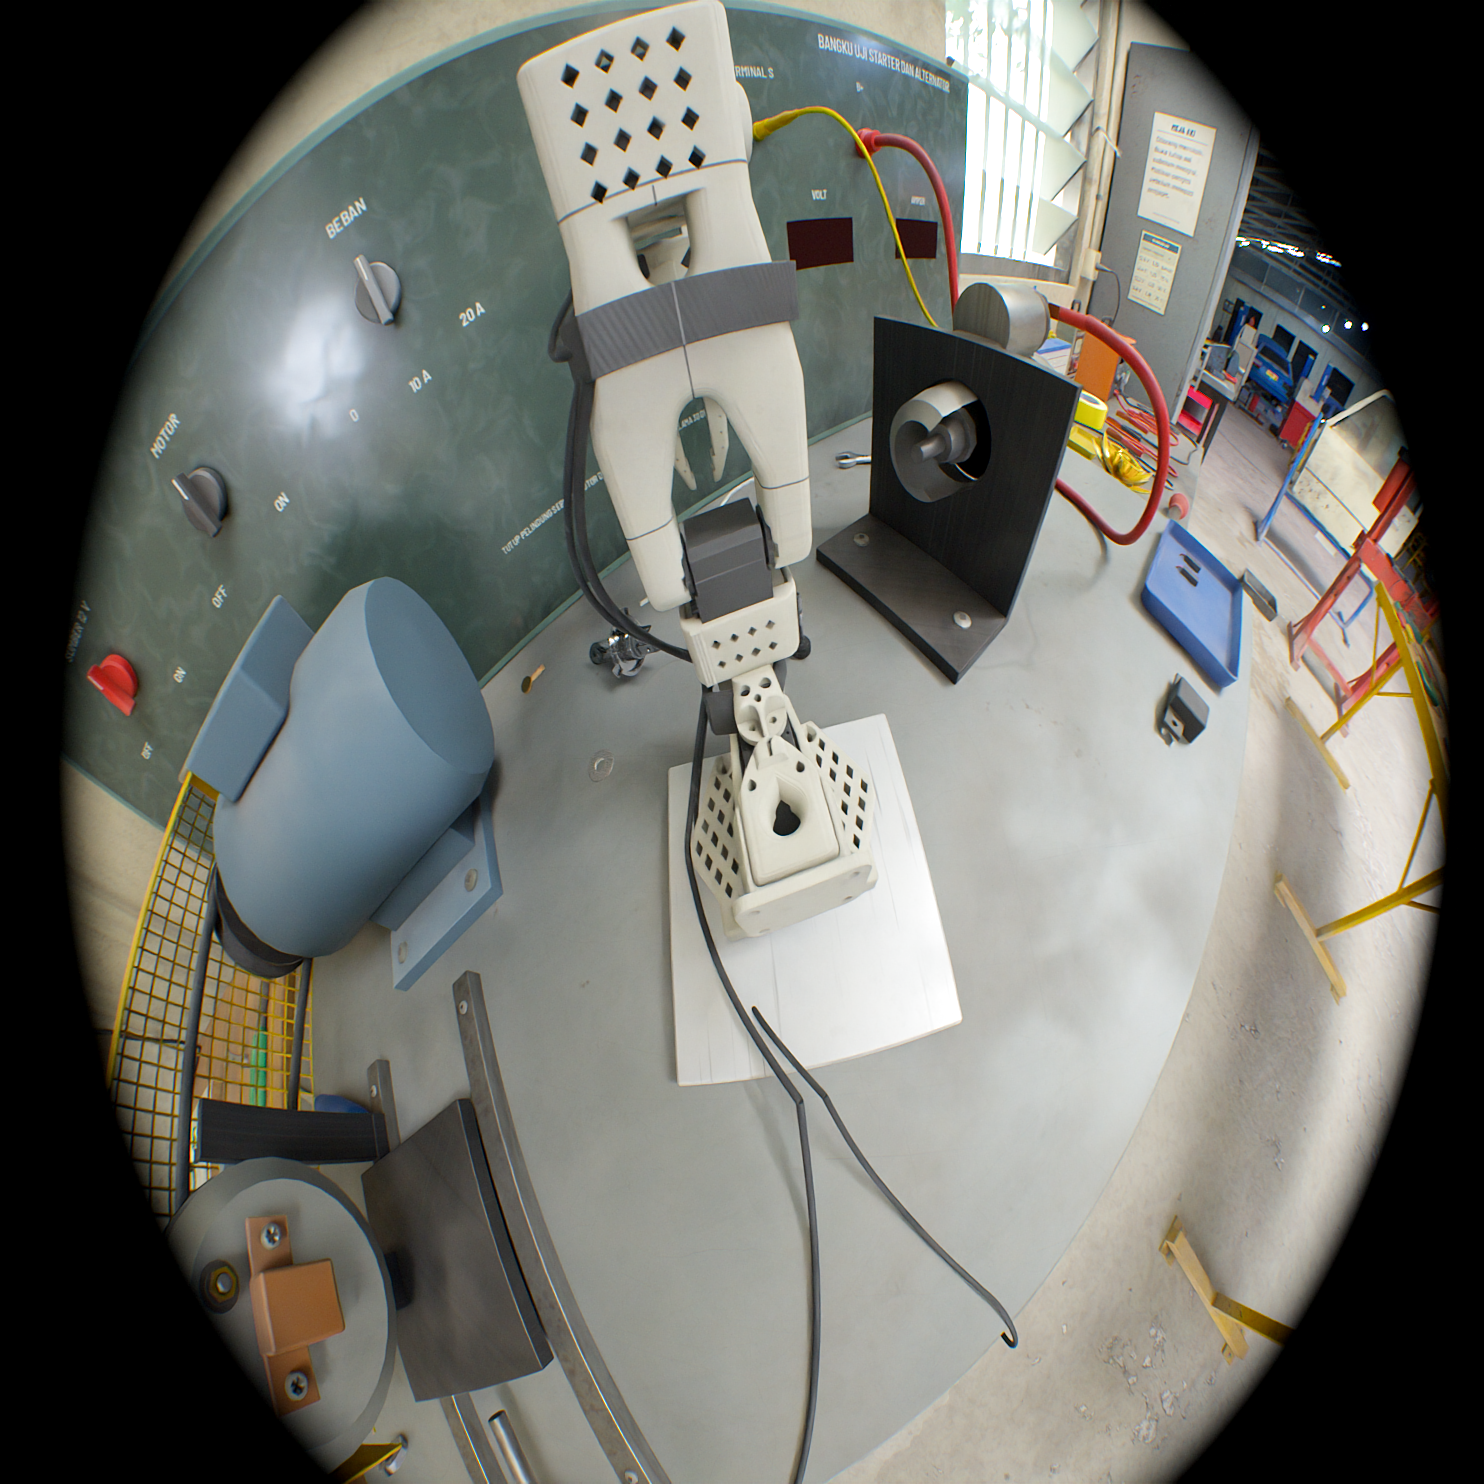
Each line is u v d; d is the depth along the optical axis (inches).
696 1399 3.75
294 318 3.26
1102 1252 17.03
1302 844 22.99
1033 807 8.06
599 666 12.92
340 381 5.14
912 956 6.70
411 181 3.52
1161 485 7.05
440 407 7.74
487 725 10.29
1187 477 20.36
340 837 5.58
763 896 4.53
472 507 10.18
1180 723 7.46
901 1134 5.82
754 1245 5.29
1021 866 7.55
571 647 13.79
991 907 7.34
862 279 13.16
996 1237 4.42
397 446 7.38
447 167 3.89
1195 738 7.19
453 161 3.88
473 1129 6.09
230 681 3.22
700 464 15.07
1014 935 6.96
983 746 9.04
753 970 7.16
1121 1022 5.42
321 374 4.62
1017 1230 4.35
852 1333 4.17
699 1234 5.49
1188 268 14.89
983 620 10.27
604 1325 4.57
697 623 5.73
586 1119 6.75
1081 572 11.20
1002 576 9.61
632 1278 5.10
